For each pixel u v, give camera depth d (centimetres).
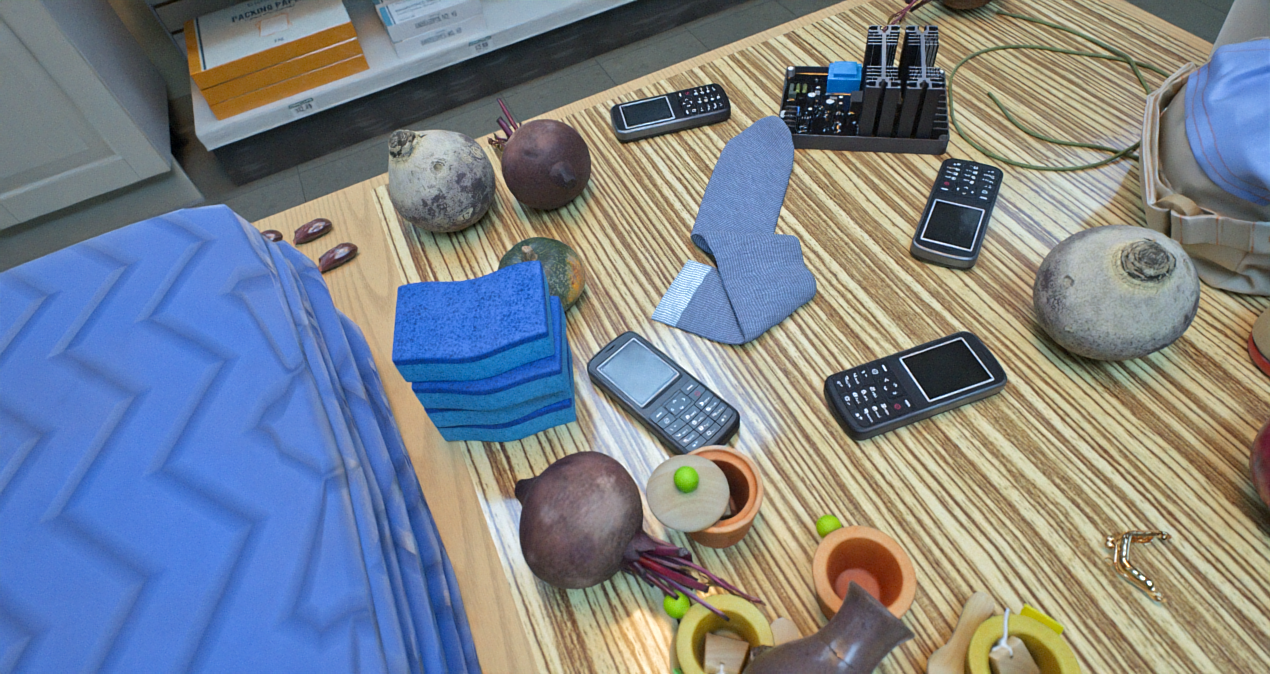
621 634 42.7
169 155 180.5
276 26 179.1
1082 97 67.7
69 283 43.2
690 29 217.4
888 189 63.1
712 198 64.5
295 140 192.9
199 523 32.7
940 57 74.1
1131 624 39.8
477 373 44.7
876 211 61.6
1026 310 53.5
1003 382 48.4
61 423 36.6
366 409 43.3
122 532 32.5
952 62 73.4
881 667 40.0
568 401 50.2
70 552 32.0
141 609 30.2
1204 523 42.7
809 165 66.3
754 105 72.8
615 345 54.2
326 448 36.0
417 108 201.4
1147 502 43.8
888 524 44.9
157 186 185.0
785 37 79.7
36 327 41.0
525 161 60.7
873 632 32.8
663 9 212.9
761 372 52.9
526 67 207.0
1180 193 51.9
